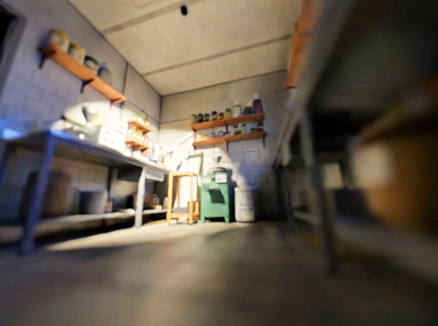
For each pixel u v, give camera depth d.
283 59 2.915
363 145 0.562
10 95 1.458
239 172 2.918
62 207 1.399
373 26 0.517
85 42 2.169
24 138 1.306
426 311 0.440
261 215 2.655
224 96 3.373
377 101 0.919
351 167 1.539
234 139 2.980
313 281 0.616
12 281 0.674
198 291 0.566
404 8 0.470
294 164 1.633
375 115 1.073
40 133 1.250
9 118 1.440
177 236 1.503
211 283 0.619
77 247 1.196
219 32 2.425
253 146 2.960
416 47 0.593
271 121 2.978
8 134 1.416
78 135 1.985
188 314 0.451
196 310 0.467
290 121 1.128
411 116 0.475
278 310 0.458
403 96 0.575
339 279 0.627
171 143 3.457
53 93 1.773
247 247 1.092
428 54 0.624
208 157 3.150
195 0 2.031
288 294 0.535
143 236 1.540
